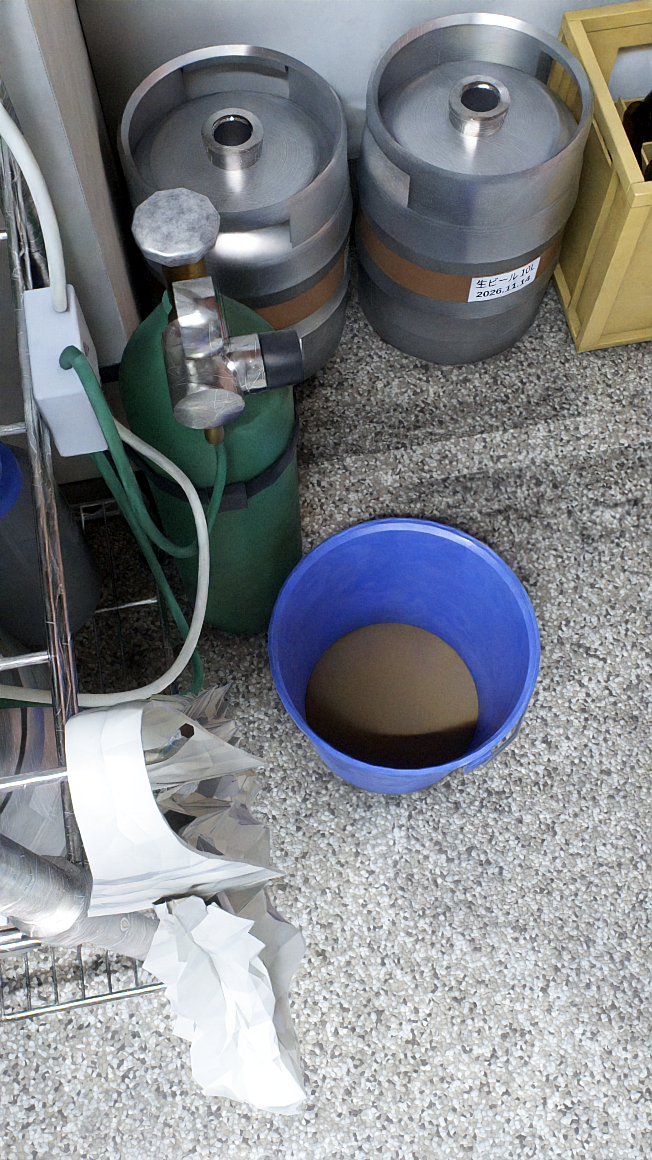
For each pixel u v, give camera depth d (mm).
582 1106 1034
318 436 1324
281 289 1154
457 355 1340
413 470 1304
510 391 1347
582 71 1120
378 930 1098
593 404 1339
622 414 1333
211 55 1139
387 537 1035
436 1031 1060
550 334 1380
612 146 1134
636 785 1154
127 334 984
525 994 1073
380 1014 1067
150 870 300
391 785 1056
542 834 1134
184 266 705
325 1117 1031
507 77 1167
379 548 1051
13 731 749
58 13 864
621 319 1329
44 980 1081
